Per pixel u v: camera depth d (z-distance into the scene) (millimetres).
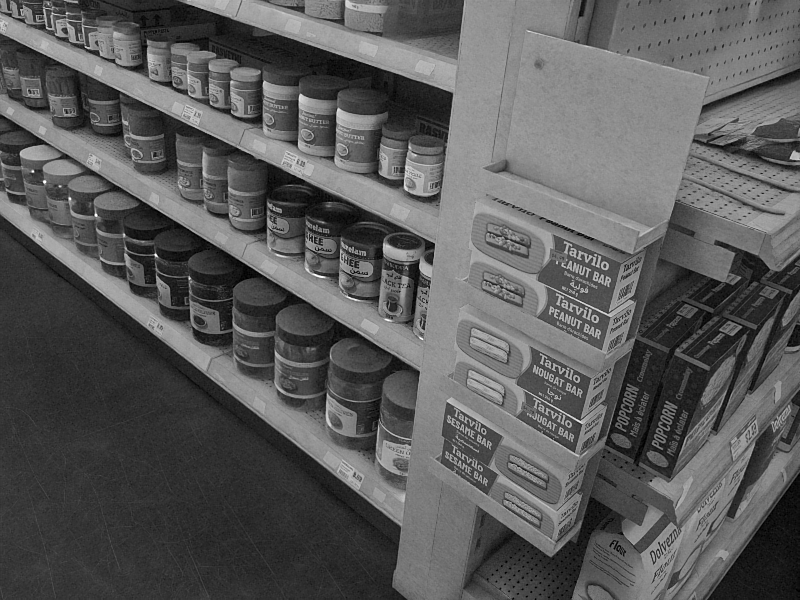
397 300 1392
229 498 1551
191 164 1728
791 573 1506
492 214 875
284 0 1346
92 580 1361
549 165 873
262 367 1628
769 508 1483
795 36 1278
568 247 819
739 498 1373
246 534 1477
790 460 1564
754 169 919
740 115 1114
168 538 1453
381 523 1498
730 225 781
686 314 971
